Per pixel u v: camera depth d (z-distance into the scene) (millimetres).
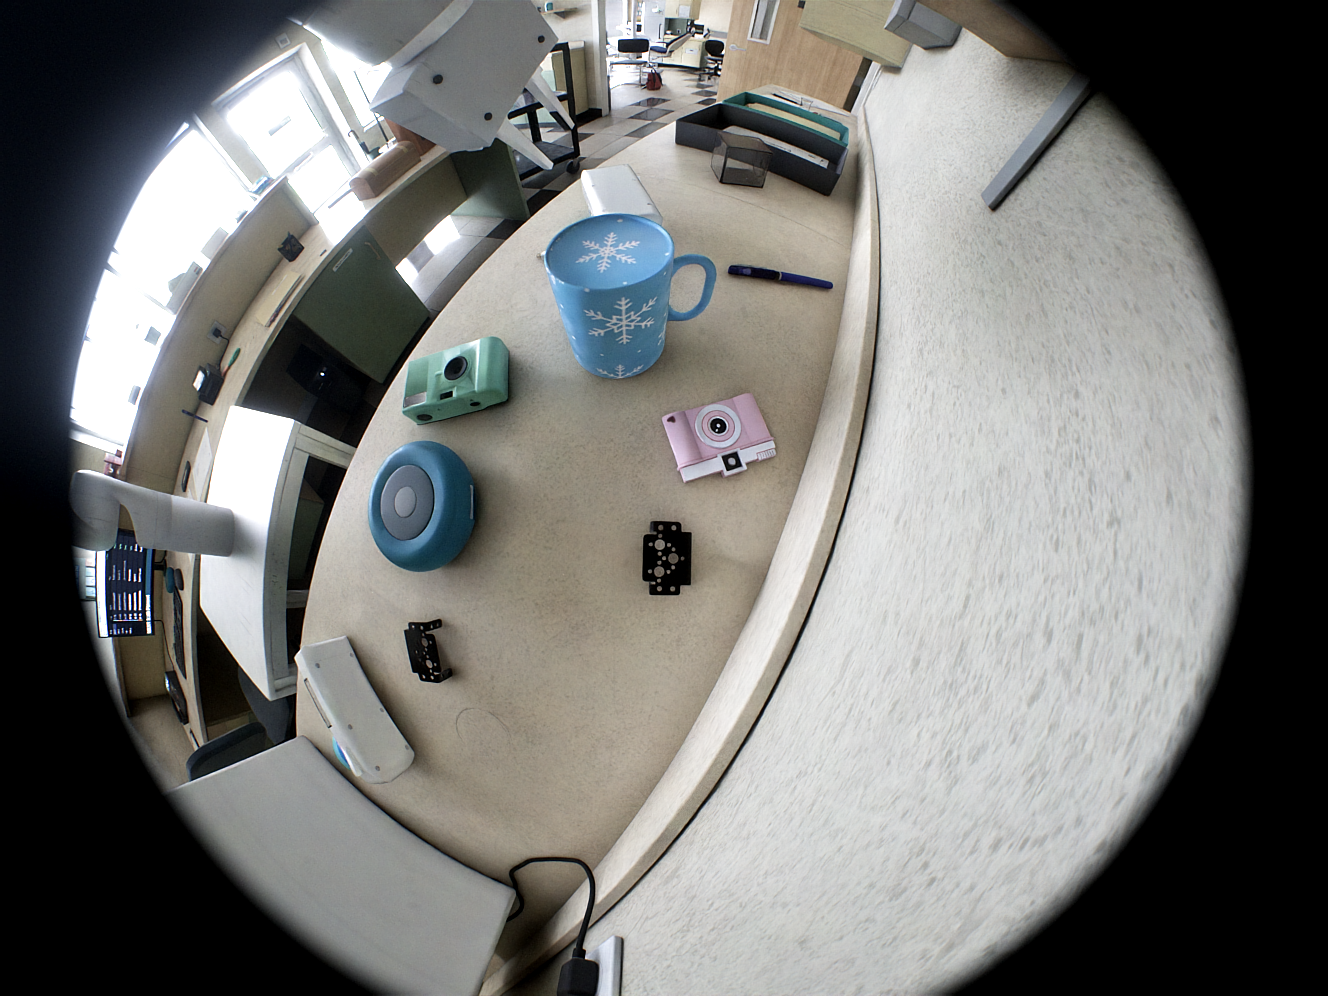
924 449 148
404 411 248
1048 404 65
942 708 69
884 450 192
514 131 135
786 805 103
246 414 273
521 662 242
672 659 251
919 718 76
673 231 358
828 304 344
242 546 226
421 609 244
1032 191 50
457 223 1522
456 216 1543
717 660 252
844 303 340
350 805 132
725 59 1073
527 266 334
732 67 1133
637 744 230
